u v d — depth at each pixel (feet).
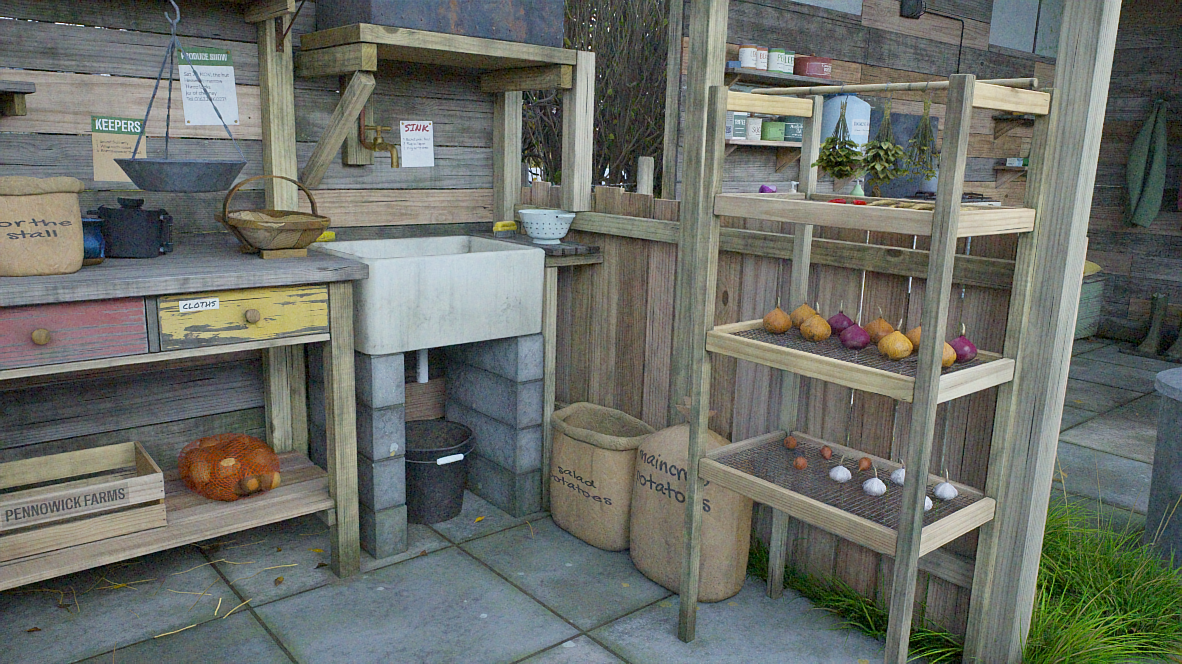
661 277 8.614
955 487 6.145
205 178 6.387
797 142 12.476
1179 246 17.984
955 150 4.712
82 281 5.868
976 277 6.049
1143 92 18.170
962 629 6.567
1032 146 5.464
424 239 9.278
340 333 7.235
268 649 6.580
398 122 9.340
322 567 7.875
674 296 8.536
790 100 6.472
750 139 12.147
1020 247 5.591
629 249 8.926
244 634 6.768
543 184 9.909
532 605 7.335
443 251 9.438
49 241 6.001
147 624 6.864
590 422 9.092
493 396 9.090
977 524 5.775
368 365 7.675
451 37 7.870
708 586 7.317
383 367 7.707
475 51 8.055
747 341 6.011
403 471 8.038
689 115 7.749
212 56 8.019
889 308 6.728
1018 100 5.082
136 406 8.146
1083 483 10.553
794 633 7.029
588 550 8.375
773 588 7.524
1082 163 5.337
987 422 6.233
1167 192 18.044
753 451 6.966
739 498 7.276
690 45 7.646
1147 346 17.817
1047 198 5.507
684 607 6.787
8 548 6.210
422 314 7.831
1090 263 18.707
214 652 6.519
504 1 8.195
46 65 7.212
